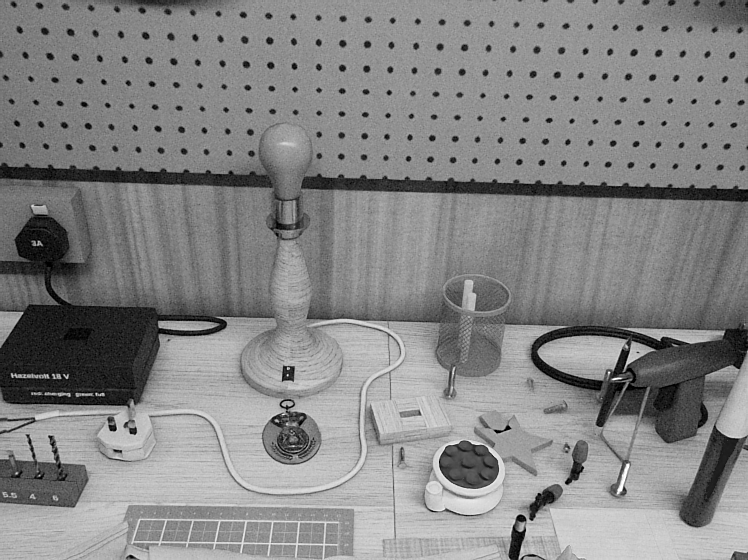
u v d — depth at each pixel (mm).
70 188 910
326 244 958
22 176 905
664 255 969
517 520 684
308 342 904
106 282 988
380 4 772
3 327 978
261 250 962
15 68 808
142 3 771
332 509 751
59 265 974
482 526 744
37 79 814
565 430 859
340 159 865
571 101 829
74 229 907
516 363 954
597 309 1015
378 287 994
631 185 885
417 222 941
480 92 823
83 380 840
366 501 764
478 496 750
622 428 865
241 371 922
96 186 913
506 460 813
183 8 774
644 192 920
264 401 880
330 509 751
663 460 827
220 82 816
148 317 904
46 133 847
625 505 773
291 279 844
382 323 1013
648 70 811
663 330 1023
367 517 748
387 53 799
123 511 745
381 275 984
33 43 793
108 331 879
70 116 837
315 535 725
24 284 990
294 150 755
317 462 805
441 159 866
